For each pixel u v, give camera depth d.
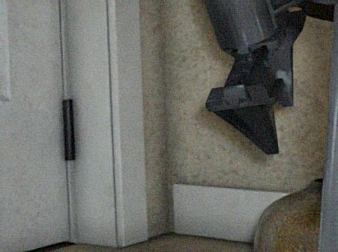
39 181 1.545
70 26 1.577
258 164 1.541
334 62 0.342
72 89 1.588
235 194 1.561
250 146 1.548
